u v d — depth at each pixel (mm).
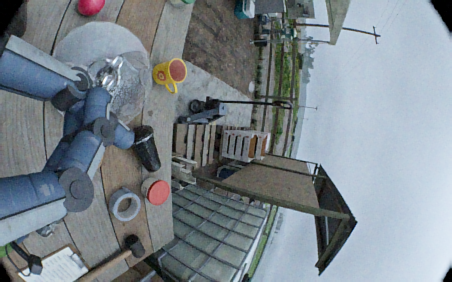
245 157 2315
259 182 1930
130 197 418
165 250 676
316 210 1204
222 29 1960
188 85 1662
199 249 736
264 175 2235
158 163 489
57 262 179
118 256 378
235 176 2067
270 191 1674
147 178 523
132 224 473
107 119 61
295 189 1777
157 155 476
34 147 164
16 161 119
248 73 3301
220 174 2834
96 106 55
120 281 424
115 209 367
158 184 496
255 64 3636
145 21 343
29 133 148
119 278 437
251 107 3915
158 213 603
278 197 1531
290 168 2794
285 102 1173
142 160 438
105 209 368
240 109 3249
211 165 2575
